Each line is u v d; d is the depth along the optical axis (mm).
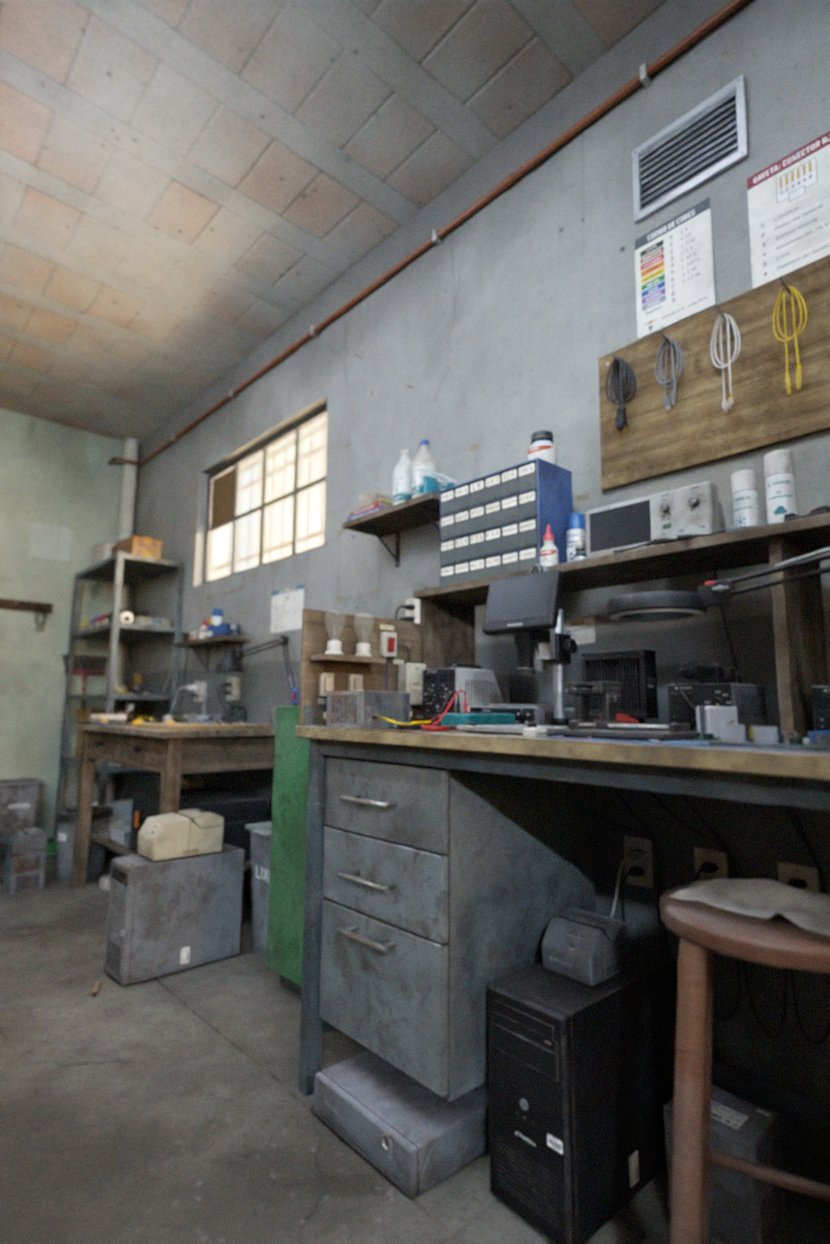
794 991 1269
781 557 1204
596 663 1566
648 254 1795
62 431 4627
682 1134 830
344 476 2824
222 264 2930
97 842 3108
